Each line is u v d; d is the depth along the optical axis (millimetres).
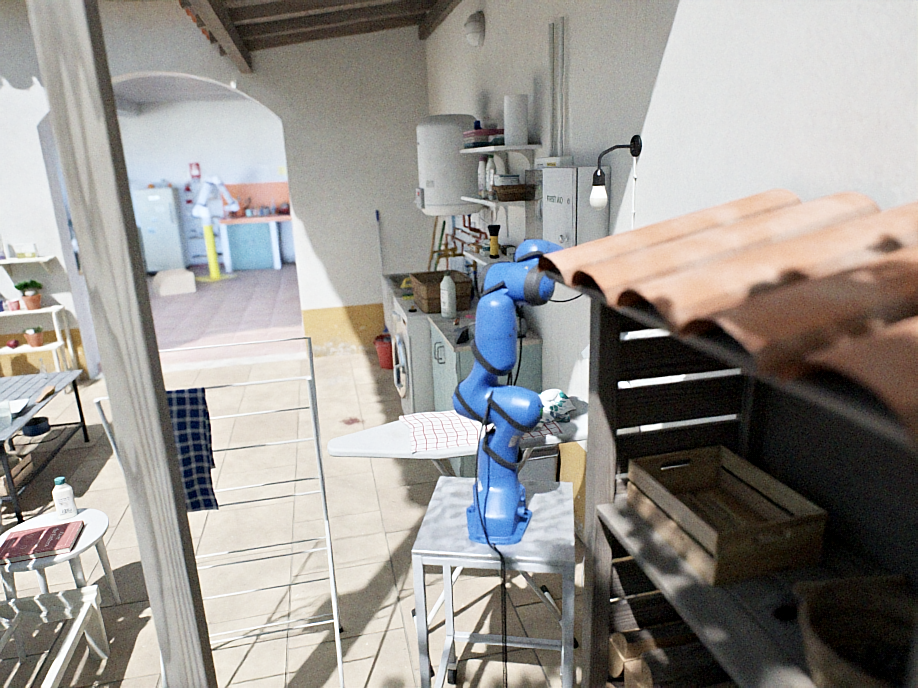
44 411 4905
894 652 998
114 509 3429
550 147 2824
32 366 5486
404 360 4027
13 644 2466
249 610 2604
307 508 3364
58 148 1257
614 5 2190
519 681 2198
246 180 11618
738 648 1099
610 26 2232
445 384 3550
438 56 5043
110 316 1361
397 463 3829
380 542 3036
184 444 1663
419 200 3919
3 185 5078
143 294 1410
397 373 4392
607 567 1624
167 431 1499
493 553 1601
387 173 5700
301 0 4159
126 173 1371
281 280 10205
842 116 1305
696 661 1543
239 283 10083
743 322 782
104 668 2327
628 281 1131
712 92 1712
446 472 2169
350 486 3577
